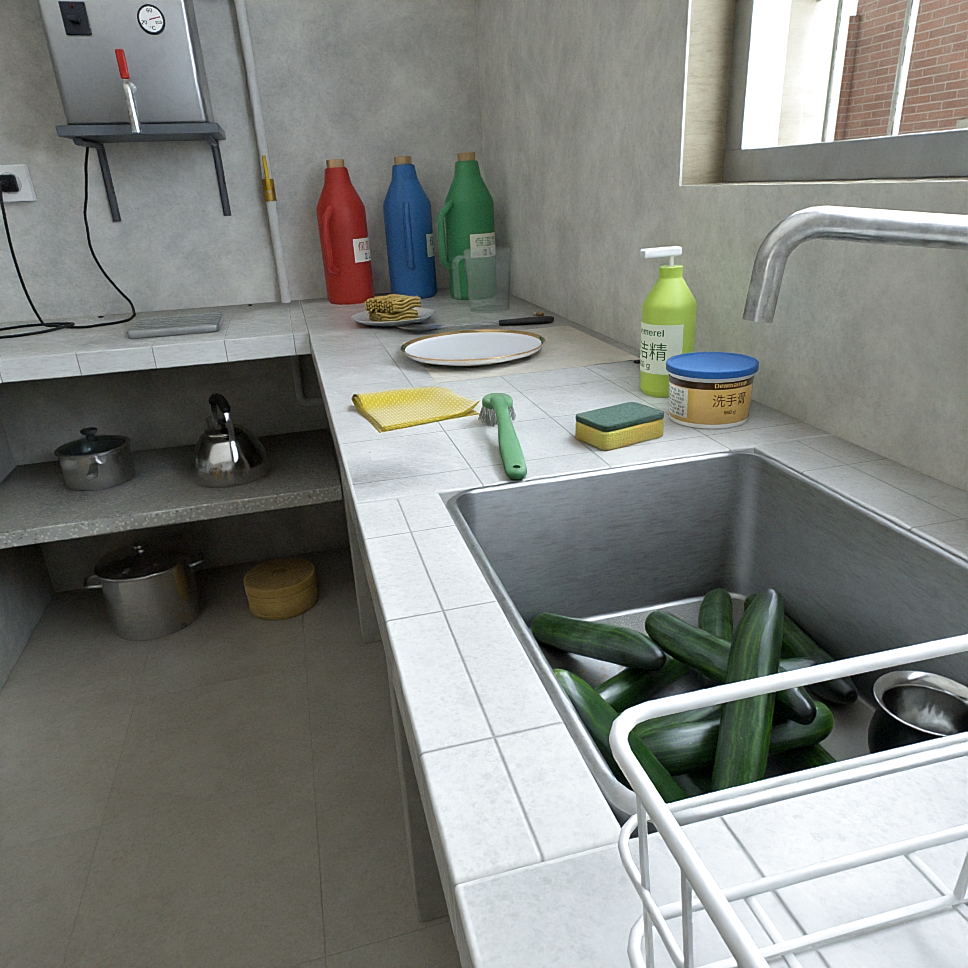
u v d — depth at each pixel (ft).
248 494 6.269
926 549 2.137
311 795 5.005
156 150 6.627
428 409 3.579
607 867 1.204
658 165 4.062
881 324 2.697
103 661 6.570
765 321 1.835
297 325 6.013
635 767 0.835
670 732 2.024
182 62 5.670
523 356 4.356
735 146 3.790
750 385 3.143
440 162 7.239
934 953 1.060
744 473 2.904
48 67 6.247
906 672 2.124
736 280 3.509
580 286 5.359
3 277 6.676
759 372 3.433
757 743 1.909
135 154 6.599
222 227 6.962
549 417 3.424
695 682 2.599
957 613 2.066
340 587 7.546
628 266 4.574
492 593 2.008
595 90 4.691
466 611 1.925
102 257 6.807
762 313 1.827
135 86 5.650
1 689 6.283
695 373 3.077
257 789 5.082
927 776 1.351
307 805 4.928
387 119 6.995
